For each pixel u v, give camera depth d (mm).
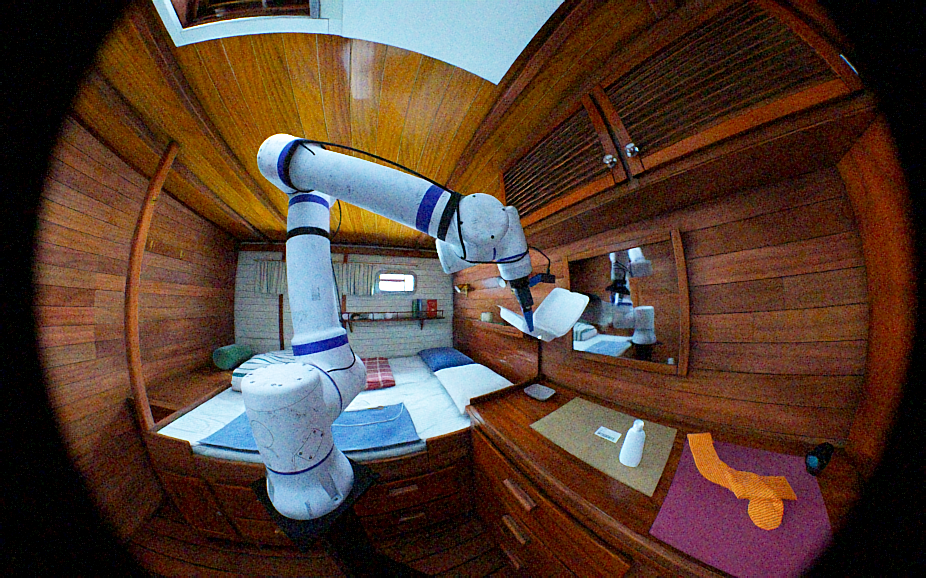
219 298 828
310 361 317
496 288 1381
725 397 218
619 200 406
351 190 283
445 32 260
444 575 263
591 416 504
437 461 597
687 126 189
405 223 324
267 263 1198
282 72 226
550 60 354
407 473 532
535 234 717
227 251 918
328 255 431
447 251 429
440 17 216
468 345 1753
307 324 340
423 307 2034
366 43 258
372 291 1700
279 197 798
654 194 344
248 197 676
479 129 644
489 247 317
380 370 1330
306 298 349
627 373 532
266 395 159
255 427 137
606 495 204
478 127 656
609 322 619
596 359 643
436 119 598
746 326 206
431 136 683
